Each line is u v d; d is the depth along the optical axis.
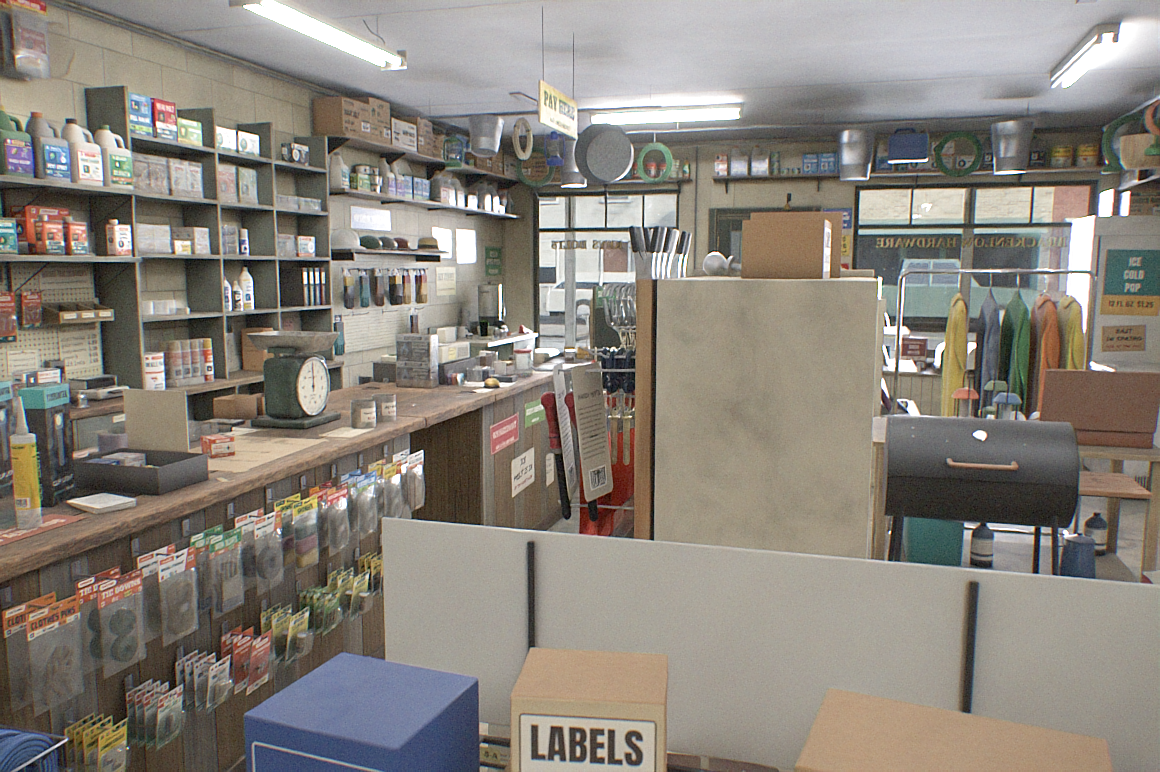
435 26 4.831
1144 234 6.997
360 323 7.048
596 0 4.357
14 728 1.868
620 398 6.506
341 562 3.276
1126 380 3.917
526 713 0.532
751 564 0.713
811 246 2.016
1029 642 0.662
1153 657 0.640
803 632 0.708
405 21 4.734
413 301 7.878
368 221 7.142
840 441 1.899
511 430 4.861
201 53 5.224
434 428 4.565
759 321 1.916
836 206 8.858
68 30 4.392
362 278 6.929
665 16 4.631
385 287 7.400
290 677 2.998
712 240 9.218
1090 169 8.027
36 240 3.994
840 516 1.919
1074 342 4.548
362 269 6.948
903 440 3.481
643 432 2.018
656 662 0.577
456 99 6.919
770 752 0.728
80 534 2.080
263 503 2.825
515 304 9.923
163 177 4.733
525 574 0.769
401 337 4.625
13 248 3.835
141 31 4.783
